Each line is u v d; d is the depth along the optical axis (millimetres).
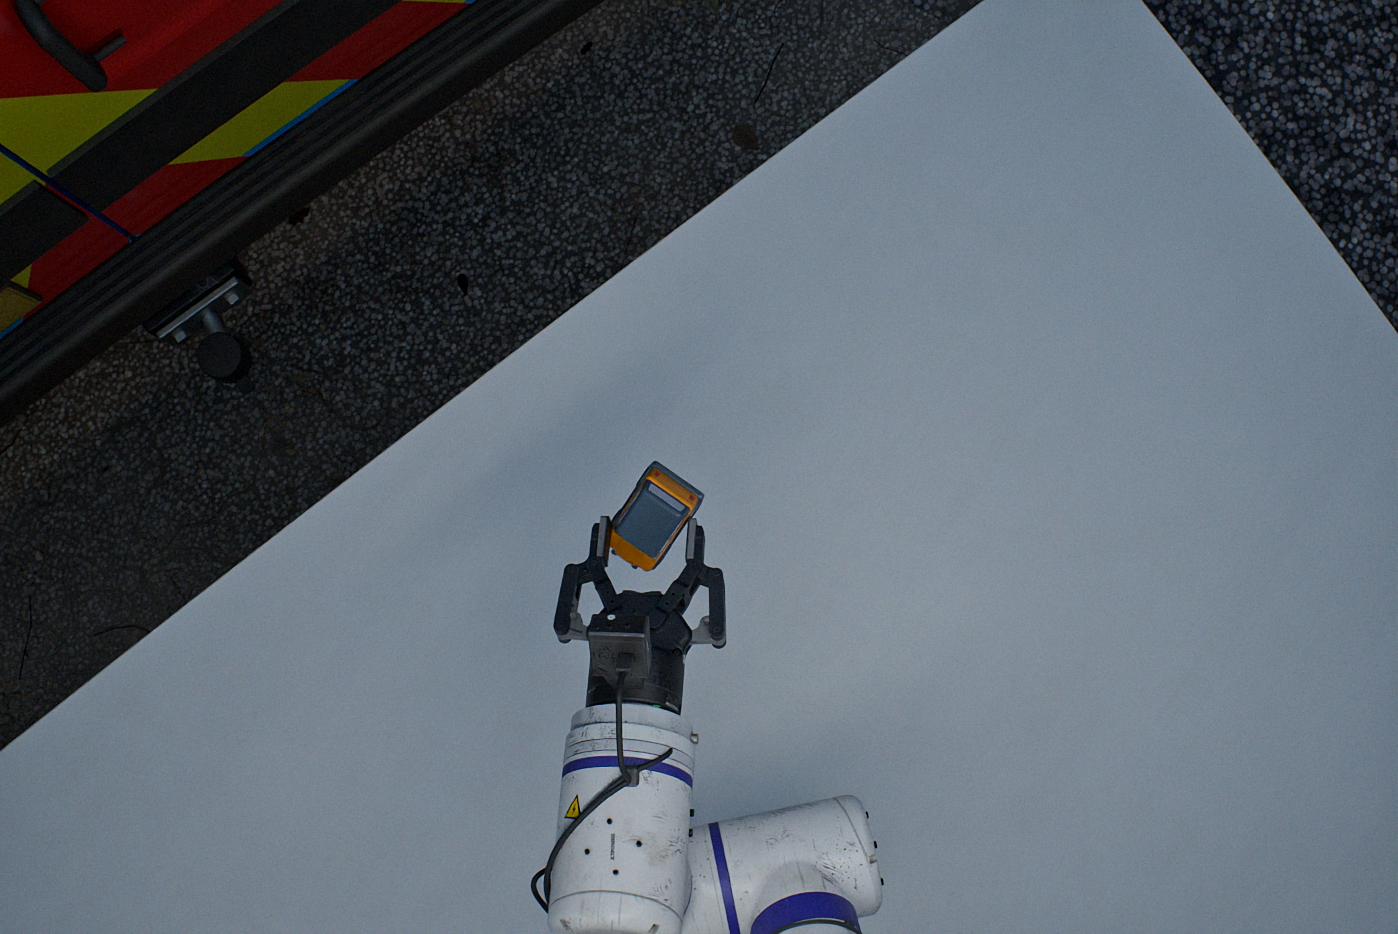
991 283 1672
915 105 1692
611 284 1669
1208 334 1667
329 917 1598
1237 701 1626
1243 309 1670
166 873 1601
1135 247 1677
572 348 1662
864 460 1651
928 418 1656
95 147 1732
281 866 1603
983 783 1616
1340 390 1662
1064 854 1609
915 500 1647
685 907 1240
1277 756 1620
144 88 1712
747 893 1262
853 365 1662
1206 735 1622
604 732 1209
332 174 2149
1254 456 1654
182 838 1605
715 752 1619
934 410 1657
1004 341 1665
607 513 1644
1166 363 1664
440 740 1618
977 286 1671
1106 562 1641
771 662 1629
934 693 1626
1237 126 1692
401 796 1612
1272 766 1619
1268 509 1648
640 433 1653
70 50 1442
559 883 1171
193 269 2121
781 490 1647
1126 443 1654
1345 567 1642
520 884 1603
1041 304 1670
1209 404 1659
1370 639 1633
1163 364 1664
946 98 1693
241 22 1726
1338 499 1649
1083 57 1699
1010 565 1640
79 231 1925
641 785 1187
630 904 1144
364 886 1602
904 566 1640
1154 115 1693
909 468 1650
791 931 1215
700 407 1656
